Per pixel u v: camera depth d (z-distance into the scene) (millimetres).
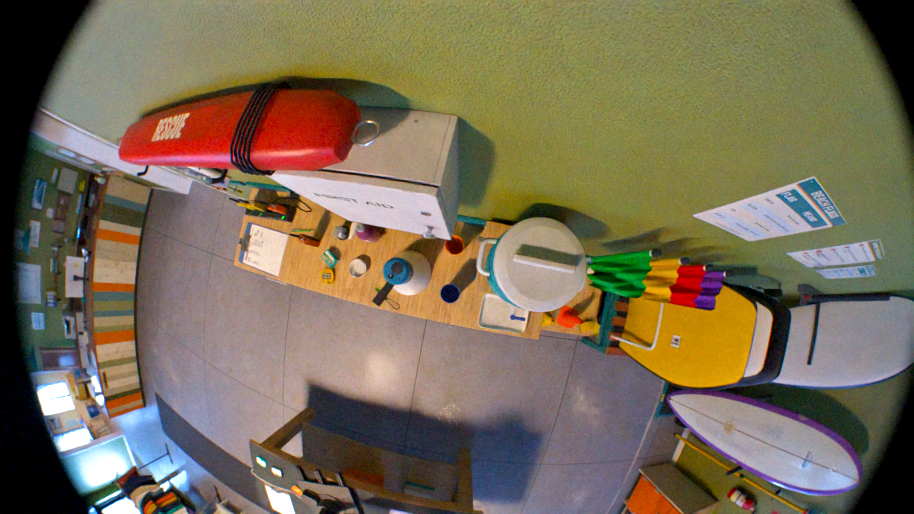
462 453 1861
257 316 1984
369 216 697
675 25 146
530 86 312
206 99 316
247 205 1034
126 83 175
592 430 1973
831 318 598
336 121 309
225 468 1762
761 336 683
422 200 439
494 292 939
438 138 412
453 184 579
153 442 1648
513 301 698
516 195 764
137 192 1746
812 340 704
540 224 711
